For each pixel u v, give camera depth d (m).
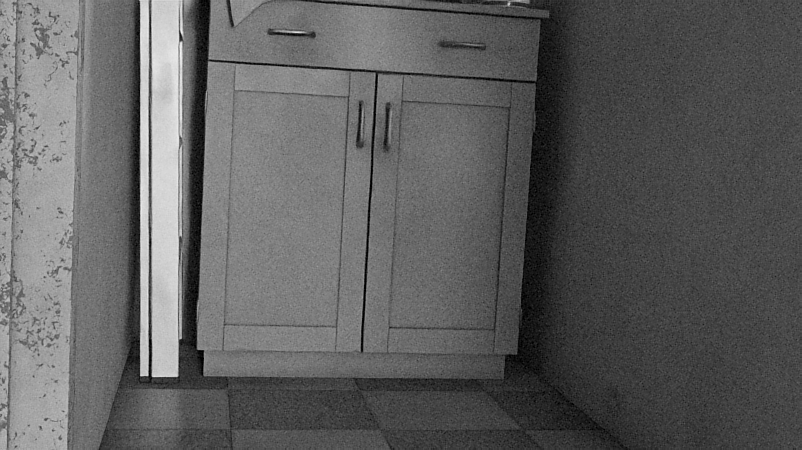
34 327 1.383
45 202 1.369
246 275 2.435
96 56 1.614
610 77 2.278
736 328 1.703
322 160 2.439
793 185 1.555
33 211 1.367
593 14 2.393
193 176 2.779
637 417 2.070
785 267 1.568
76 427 1.540
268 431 2.085
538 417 2.295
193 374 2.487
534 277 2.741
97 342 1.813
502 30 2.476
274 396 2.339
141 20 2.297
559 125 2.594
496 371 2.607
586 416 2.325
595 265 2.321
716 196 1.787
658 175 2.018
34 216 1.368
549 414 2.324
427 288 2.518
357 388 2.447
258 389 2.390
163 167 2.334
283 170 2.424
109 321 2.042
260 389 2.391
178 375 2.391
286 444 2.011
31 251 1.372
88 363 1.675
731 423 1.707
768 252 1.616
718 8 1.806
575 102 2.488
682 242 1.906
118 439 1.983
